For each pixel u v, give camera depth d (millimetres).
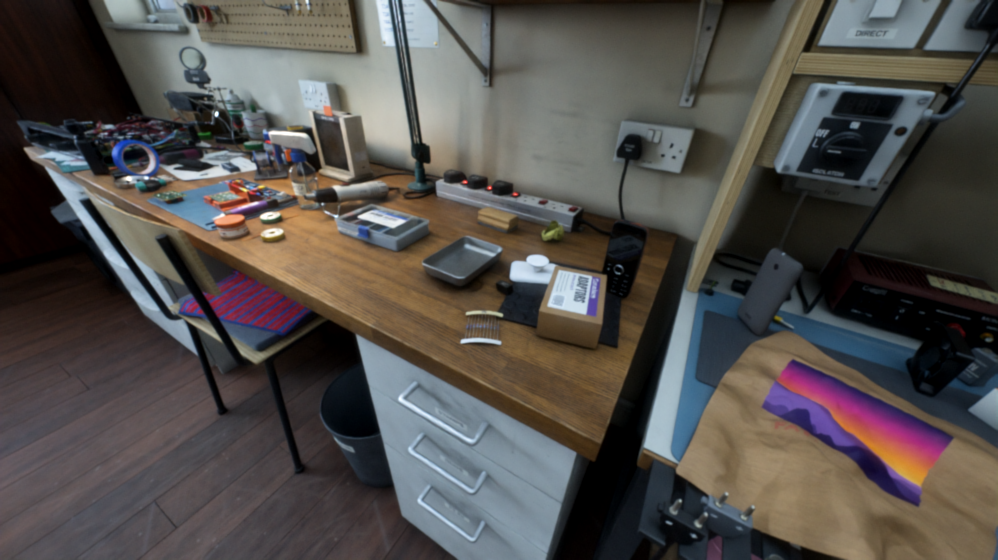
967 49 357
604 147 827
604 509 989
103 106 1906
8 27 1590
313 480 1015
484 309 546
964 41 355
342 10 994
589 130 826
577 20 737
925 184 592
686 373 451
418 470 688
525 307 549
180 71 1622
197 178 981
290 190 943
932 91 385
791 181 648
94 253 1557
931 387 433
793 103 445
